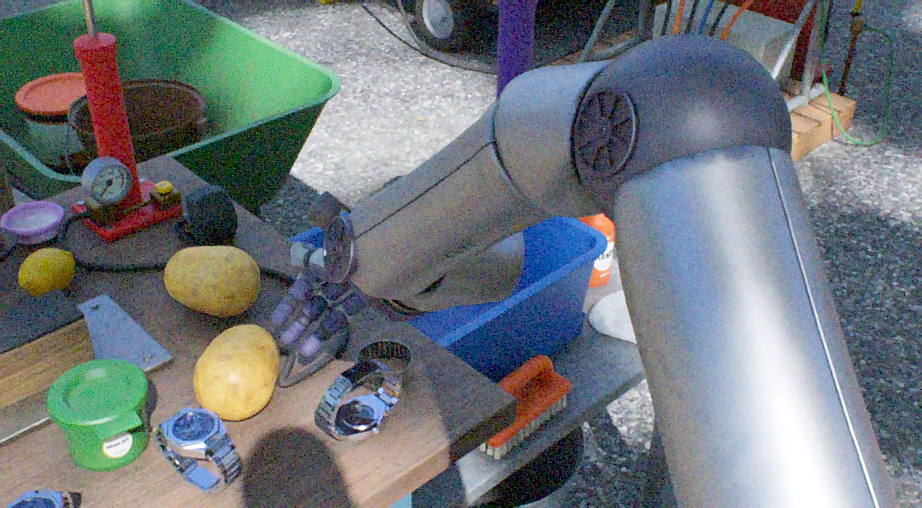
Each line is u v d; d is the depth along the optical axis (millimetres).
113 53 1114
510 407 960
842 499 377
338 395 887
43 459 898
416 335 1041
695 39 450
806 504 376
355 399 945
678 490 415
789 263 412
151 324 1056
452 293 712
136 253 1163
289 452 905
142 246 1175
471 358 1345
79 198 1262
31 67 2338
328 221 750
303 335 1041
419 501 1279
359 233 669
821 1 2865
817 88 3060
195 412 860
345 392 886
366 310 1076
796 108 3009
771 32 3013
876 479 388
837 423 389
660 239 424
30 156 1766
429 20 3602
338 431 912
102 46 1101
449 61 3491
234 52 2257
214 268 1022
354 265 675
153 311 1074
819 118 2968
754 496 383
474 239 600
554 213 532
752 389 393
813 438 384
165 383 980
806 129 2911
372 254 661
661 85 433
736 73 435
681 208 421
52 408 856
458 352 1314
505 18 1547
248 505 855
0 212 1433
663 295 421
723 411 396
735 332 401
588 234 1476
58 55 2374
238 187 1981
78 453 875
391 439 919
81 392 885
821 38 2877
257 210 2155
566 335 1509
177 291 1042
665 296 420
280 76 2150
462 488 1297
